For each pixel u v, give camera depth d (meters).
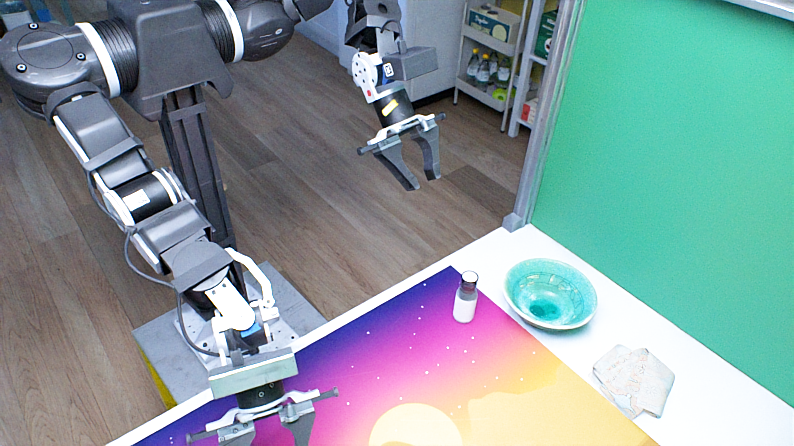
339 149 2.725
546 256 1.075
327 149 2.721
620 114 0.880
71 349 1.774
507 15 2.736
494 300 0.983
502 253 1.077
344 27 3.056
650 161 0.870
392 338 0.909
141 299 1.944
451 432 0.786
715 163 0.788
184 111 0.848
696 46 0.746
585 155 0.967
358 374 0.854
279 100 3.081
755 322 0.834
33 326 1.838
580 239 1.055
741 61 0.709
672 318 0.954
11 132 2.729
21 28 0.690
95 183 0.703
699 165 0.808
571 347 0.910
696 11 0.729
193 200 0.706
